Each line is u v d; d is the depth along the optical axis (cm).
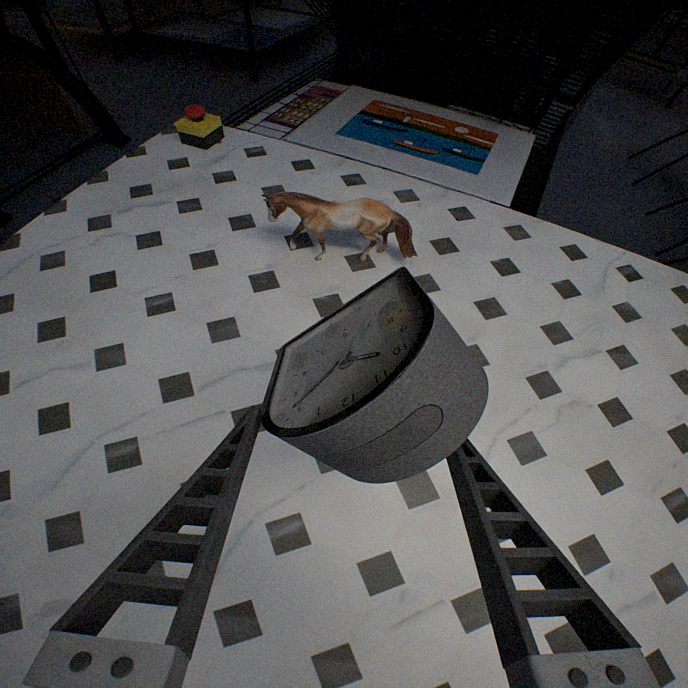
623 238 189.9
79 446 42.5
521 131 128.4
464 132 124.0
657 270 65.3
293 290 56.5
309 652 33.9
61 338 49.6
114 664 6.8
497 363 52.5
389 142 116.8
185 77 249.5
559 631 35.9
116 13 267.5
